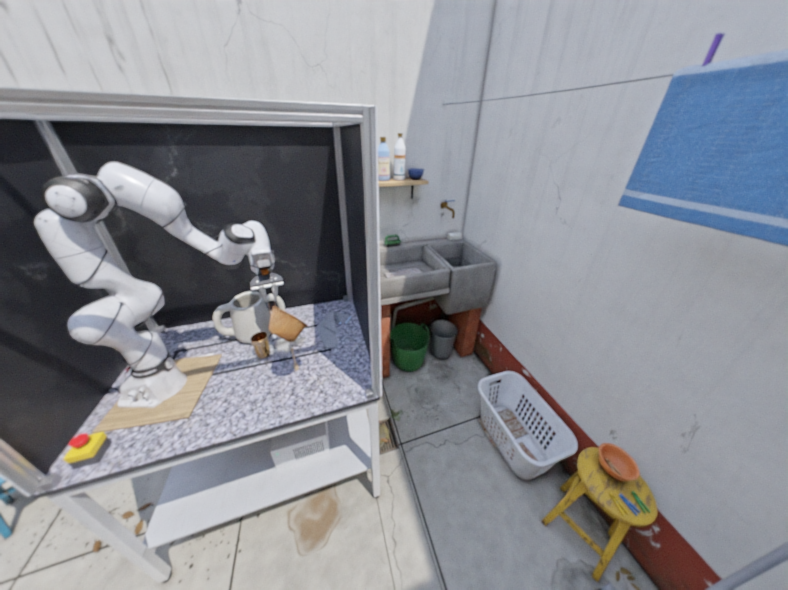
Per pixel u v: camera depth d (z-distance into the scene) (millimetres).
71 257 731
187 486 1258
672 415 1037
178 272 1257
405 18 1538
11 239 773
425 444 1693
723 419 900
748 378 833
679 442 1026
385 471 1554
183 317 1361
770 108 549
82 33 1190
